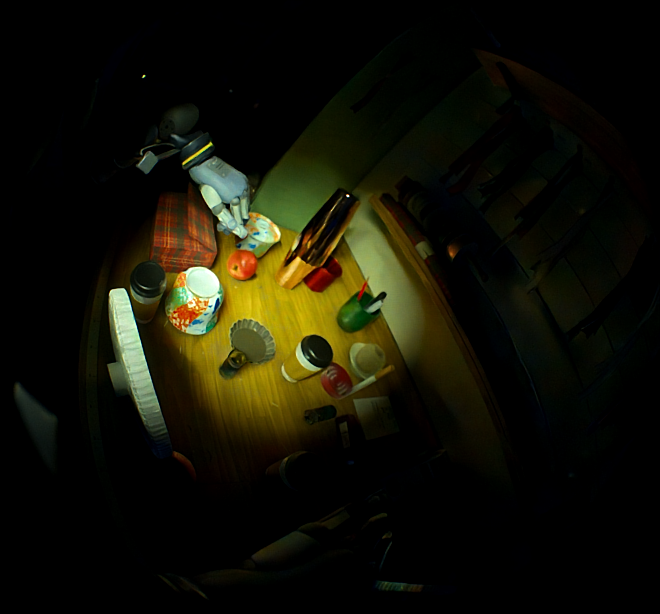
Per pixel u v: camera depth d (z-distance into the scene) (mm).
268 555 74
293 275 648
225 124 1353
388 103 662
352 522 112
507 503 369
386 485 399
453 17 329
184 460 242
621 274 262
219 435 352
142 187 1653
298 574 64
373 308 663
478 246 531
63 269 847
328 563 75
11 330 173
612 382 249
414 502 472
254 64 1157
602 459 174
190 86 4017
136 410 204
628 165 150
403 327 724
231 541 224
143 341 355
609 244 290
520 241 483
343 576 67
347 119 687
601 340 299
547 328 416
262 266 678
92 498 363
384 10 577
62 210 928
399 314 740
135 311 338
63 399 448
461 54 485
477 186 573
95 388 241
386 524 126
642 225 184
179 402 342
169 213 466
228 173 356
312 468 310
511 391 455
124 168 299
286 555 76
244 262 552
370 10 649
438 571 248
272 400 462
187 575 121
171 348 388
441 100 671
